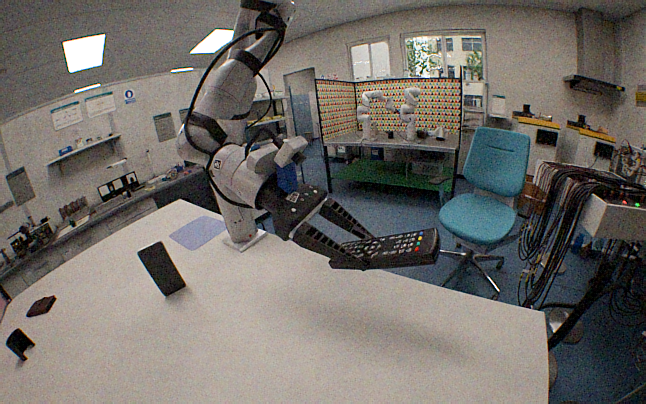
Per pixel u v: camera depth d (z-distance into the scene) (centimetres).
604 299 81.6
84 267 62.9
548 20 148.3
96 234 110.1
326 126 283.9
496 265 146.6
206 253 68.1
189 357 34.2
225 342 38.2
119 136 149.6
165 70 374.1
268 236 74.3
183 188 225.1
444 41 268.0
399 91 294.7
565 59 163.5
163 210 111.8
